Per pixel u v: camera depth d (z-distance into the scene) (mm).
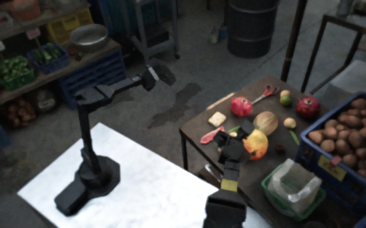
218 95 2758
